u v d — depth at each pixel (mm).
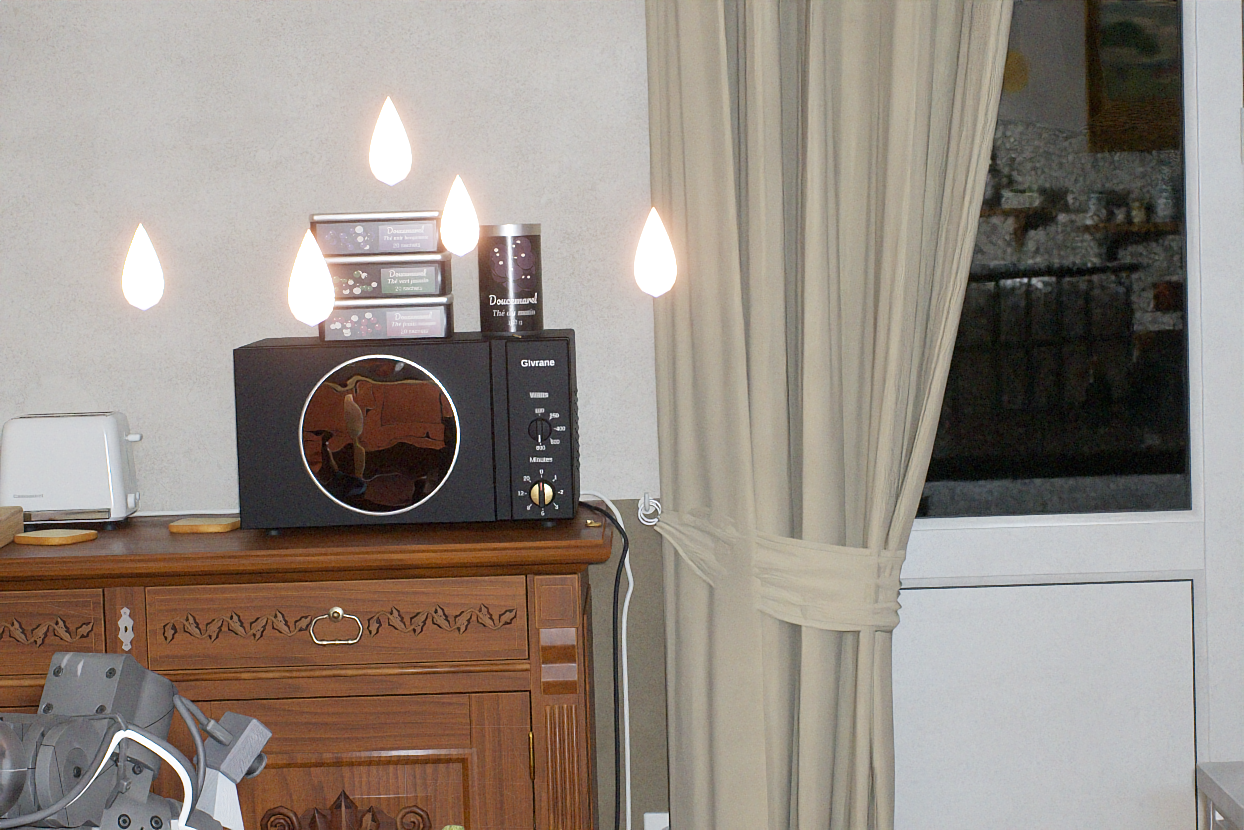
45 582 4072
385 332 4231
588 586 4461
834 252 4384
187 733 4090
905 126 4320
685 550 4478
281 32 4529
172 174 4546
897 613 4423
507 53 4529
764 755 4399
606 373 4562
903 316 4335
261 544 4096
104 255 4555
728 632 4414
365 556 4012
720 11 4295
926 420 4357
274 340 4367
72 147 4544
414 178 4543
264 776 4100
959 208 4363
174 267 4556
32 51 4534
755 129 4318
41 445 4347
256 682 4090
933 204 4483
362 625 4067
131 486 4422
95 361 4567
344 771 4100
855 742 4382
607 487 4574
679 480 4483
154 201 4549
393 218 4220
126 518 4469
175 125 4540
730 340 4349
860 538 4488
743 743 4406
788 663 4406
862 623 4355
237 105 4537
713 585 4441
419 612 4072
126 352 4565
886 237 4353
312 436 4168
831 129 4374
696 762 4481
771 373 4347
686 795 4508
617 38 4526
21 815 1521
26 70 4536
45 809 1512
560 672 4064
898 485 4410
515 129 4537
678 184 4437
